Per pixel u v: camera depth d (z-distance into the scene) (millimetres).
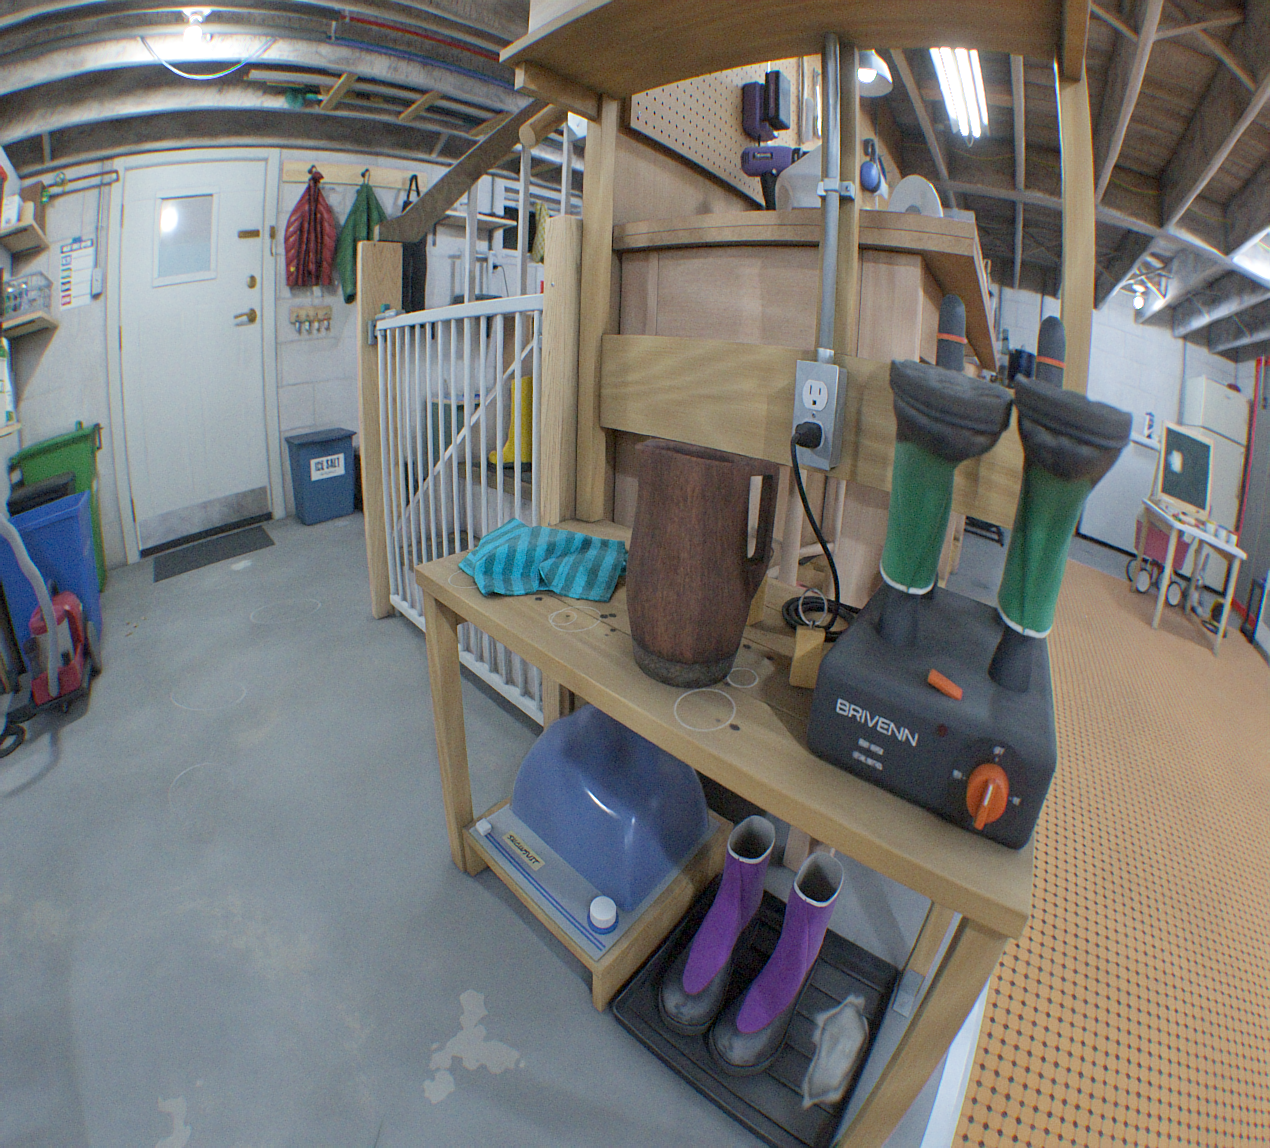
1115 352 3288
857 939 773
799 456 641
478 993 686
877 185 1784
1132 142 1265
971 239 518
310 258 2383
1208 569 2533
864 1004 663
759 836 777
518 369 1027
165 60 984
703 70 653
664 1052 625
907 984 665
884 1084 364
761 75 1123
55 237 1259
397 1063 568
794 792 387
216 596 1758
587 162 808
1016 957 667
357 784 1038
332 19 1228
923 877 315
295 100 1680
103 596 1646
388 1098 522
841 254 591
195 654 1381
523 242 1829
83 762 855
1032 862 297
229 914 691
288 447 2583
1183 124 888
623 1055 624
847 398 629
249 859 804
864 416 618
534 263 3693
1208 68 538
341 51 1496
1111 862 779
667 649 497
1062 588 2318
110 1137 290
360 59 1568
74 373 1543
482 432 1145
